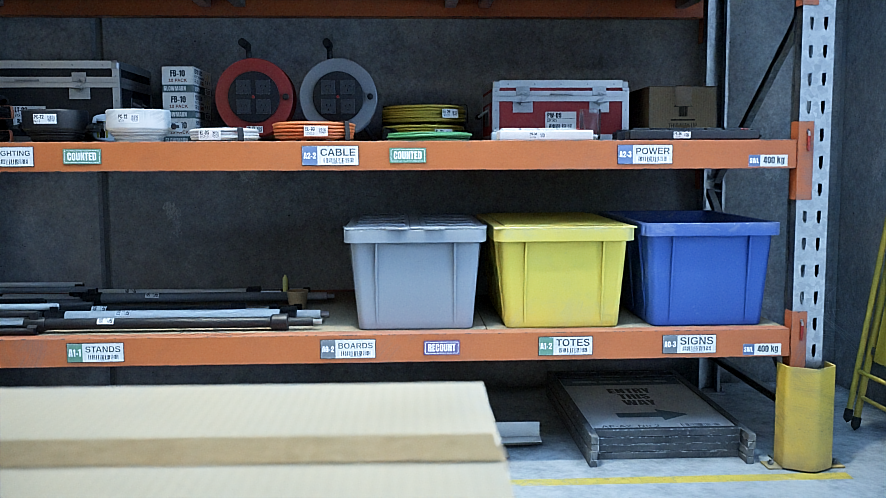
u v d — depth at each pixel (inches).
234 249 129.78
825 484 93.54
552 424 114.85
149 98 120.40
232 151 92.79
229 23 126.55
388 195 130.10
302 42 127.31
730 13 129.91
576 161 94.67
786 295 99.95
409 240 95.34
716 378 129.61
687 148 95.12
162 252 129.31
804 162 95.71
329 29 127.32
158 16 121.61
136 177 128.06
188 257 129.57
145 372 130.94
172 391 25.07
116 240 128.81
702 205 127.83
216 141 92.67
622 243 97.33
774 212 133.19
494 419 115.57
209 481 18.06
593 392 118.14
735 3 129.80
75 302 113.28
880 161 121.73
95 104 107.51
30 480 18.16
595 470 97.99
